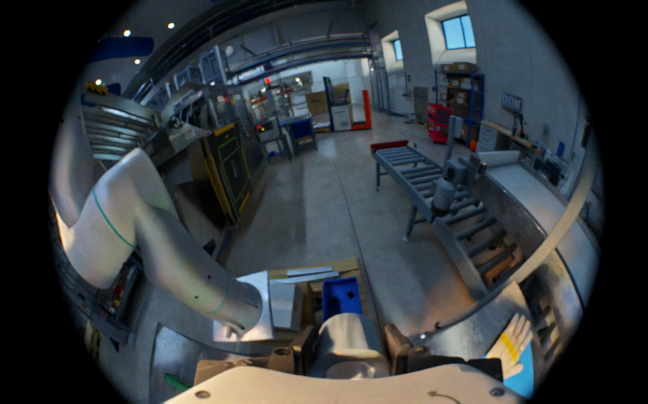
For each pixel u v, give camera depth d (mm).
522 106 875
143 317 752
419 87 3885
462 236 667
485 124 1653
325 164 2805
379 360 64
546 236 123
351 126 4272
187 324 860
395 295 958
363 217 1631
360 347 69
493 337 130
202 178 1264
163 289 138
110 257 56
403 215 1532
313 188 2250
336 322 105
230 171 1412
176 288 152
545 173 348
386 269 1138
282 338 646
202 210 1216
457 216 769
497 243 674
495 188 333
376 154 1694
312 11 3937
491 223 651
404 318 810
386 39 4264
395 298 940
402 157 1558
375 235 1422
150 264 122
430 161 1386
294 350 65
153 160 866
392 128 4088
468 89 1790
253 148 2622
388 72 5331
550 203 181
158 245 132
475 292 445
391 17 2850
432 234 1266
